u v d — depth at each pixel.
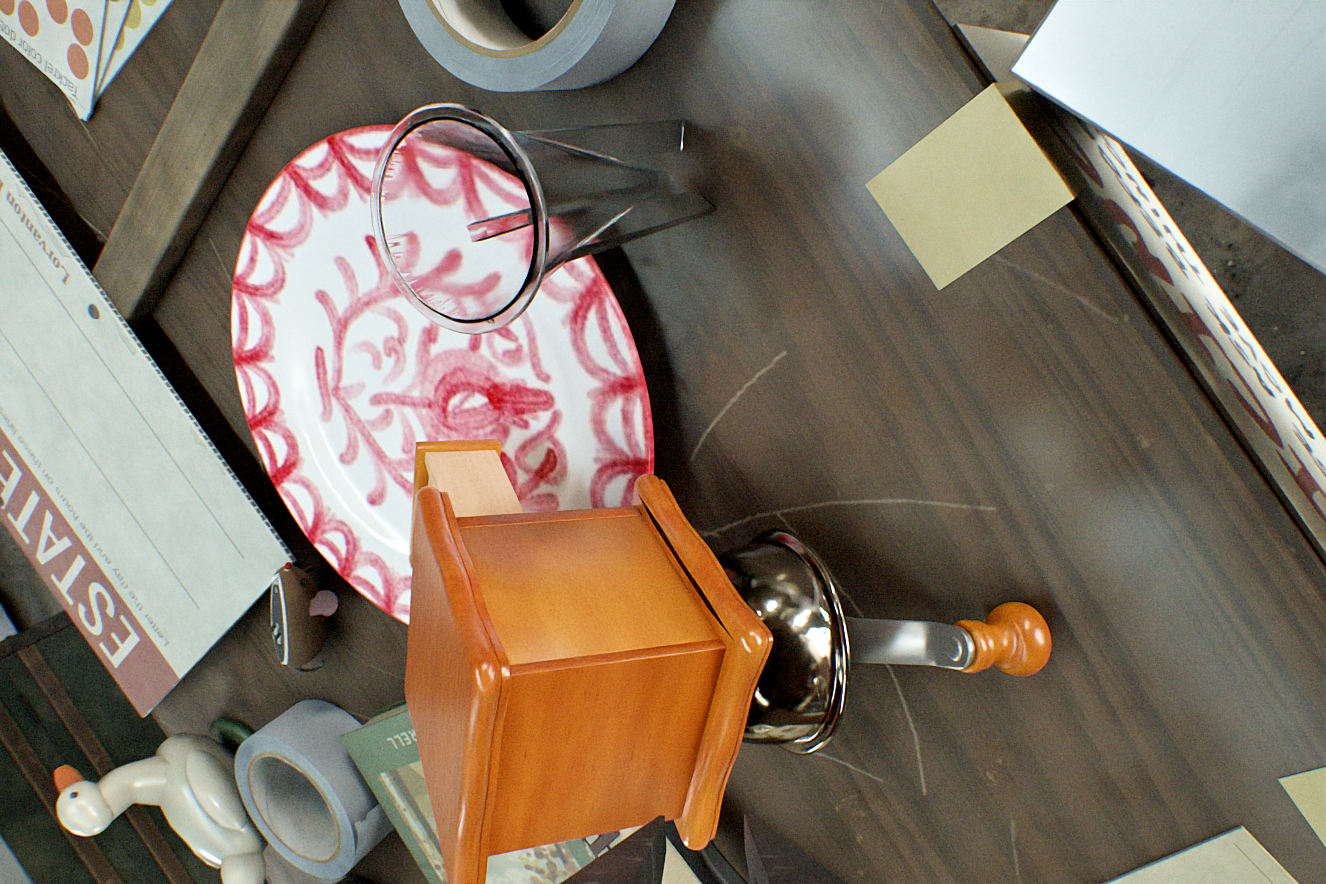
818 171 0.363
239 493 0.574
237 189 0.520
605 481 0.439
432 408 0.489
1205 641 0.352
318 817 0.670
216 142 0.489
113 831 1.833
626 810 0.354
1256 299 0.936
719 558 0.395
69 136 0.576
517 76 0.361
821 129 0.357
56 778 0.650
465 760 0.302
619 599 0.341
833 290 0.376
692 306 0.409
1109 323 0.331
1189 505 0.338
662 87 0.382
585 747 0.328
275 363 0.525
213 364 0.582
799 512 0.417
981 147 0.332
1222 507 0.333
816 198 0.367
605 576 0.352
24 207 0.584
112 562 0.678
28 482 0.699
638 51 0.374
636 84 0.387
